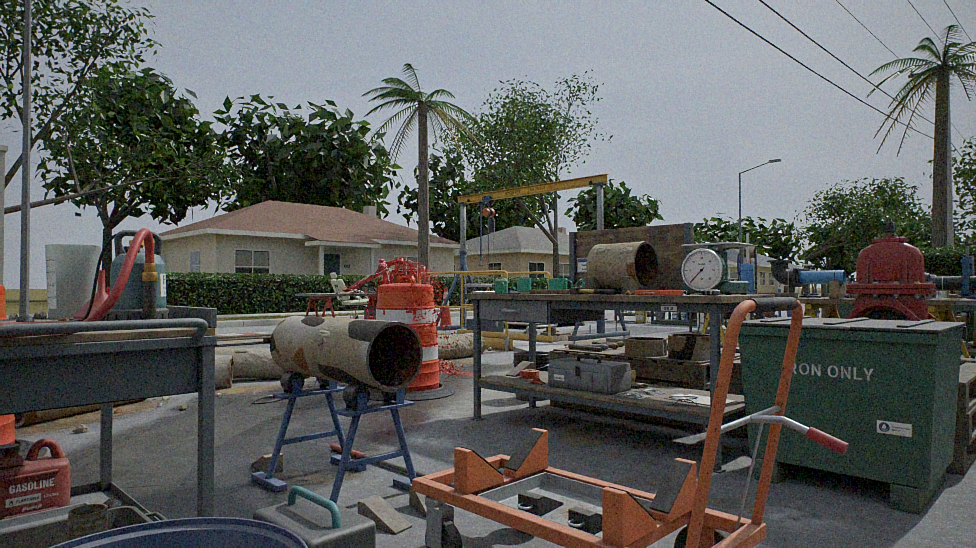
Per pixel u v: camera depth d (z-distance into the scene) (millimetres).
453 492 1938
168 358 1522
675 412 3160
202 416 1548
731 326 1323
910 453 2452
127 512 1833
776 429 1636
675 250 3857
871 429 2544
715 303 3014
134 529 1296
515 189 11182
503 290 4058
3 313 3250
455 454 1953
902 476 2475
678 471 1781
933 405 2399
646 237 4002
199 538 1325
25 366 1319
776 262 5751
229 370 5447
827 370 2650
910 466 2454
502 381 4065
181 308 1709
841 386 2615
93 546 1239
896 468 2489
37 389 1333
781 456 2804
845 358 2599
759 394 2860
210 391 1562
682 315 14795
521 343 9206
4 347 1267
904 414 2460
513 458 2132
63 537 1727
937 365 2412
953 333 2648
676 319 14896
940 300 4786
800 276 5621
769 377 2824
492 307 4083
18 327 1218
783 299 1489
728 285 3273
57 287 2007
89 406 4390
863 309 3380
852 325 2621
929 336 2375
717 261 3275
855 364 2573
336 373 2591
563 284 3888
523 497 1886
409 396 4909
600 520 1752
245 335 9632
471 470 1929
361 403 2484
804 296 5989
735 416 3154
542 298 3736
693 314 14927
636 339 4432
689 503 1769
